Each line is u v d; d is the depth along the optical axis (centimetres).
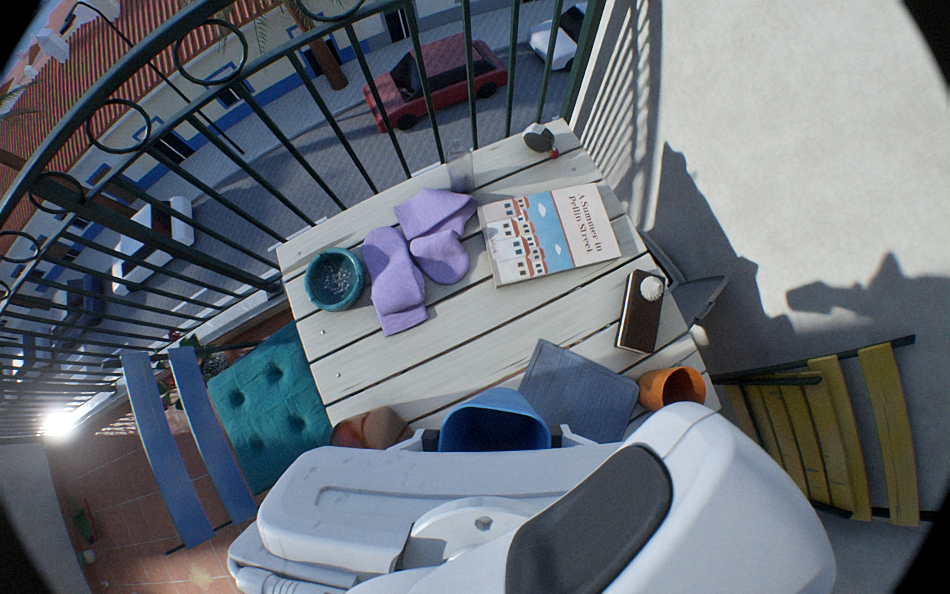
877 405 32.0
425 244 51.5
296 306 53.8
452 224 53.9
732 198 59.4
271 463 67.4
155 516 109.3
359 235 55.9
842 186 33.7
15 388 59.7
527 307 52.0
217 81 41.7
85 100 27.2
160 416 48.1
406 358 51.2
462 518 9.5
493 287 52.9
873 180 27.9
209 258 82.2
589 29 65.3
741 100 45.8
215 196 63.7
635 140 82.7
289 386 71.2
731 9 36.8
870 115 24.4
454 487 12.7
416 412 49.4
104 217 46.4
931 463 22.3
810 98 32.7
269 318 128.1
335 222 56.7
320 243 56.0
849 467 37.4
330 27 43.6
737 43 39.9
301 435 69.0
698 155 63.6
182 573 102.5
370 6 44.1
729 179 58.0
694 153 64.5
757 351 67.4
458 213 54.1
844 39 22.6
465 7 51.0
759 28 34.3
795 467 51.7
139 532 106.8
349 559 9.0
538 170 56.9
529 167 57.9
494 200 56.0
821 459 44.2
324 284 53.5
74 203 38.6
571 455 14.5
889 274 29.4
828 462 42.0
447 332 51.7
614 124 87.8
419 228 53.9
